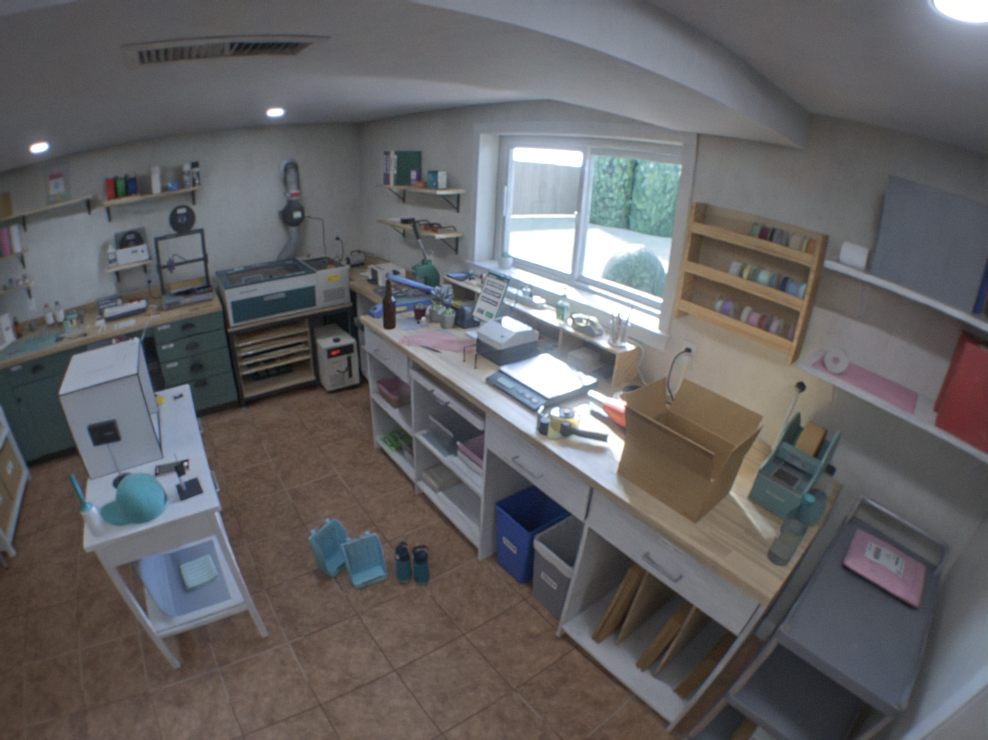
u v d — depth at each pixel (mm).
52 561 1740
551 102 2015
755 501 1282
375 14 451
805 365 1205
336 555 2166
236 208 3336
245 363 3199
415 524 2416
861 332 1221
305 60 669
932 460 1068
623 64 657
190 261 2947
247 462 2762
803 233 1300
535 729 1430
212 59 537
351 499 2553
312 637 1730
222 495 2460
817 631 911
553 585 1845
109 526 1162
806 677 1085
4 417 2025
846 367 1145
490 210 2733
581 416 1724
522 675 1649
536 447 1589
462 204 2790
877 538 1145
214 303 2936
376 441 2952
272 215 3552
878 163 1015
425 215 3158
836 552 1153
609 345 1931
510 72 837
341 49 618
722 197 1514
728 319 1535
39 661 1230
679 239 1701
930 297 859
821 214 1232
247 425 3137
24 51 265
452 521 2343
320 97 1958
